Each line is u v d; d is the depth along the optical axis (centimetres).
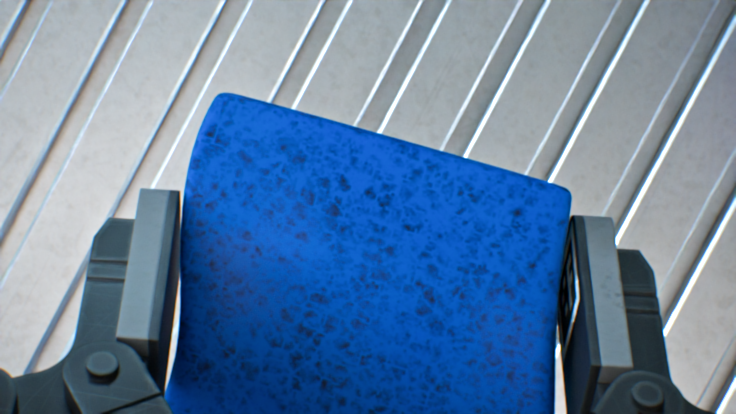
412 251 28.8
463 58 67.1
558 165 67.4
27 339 67.2
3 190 66.9
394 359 28.8
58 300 67.1
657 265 67.6
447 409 28.7
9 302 67.1
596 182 67.4
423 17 68.2
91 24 66.8
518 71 67.2
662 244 67.6
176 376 29.2
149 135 67.0
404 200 28.8
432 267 28.7
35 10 67.9
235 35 66.9
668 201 67.5
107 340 26.4
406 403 28.8
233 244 29.0
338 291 28.9
